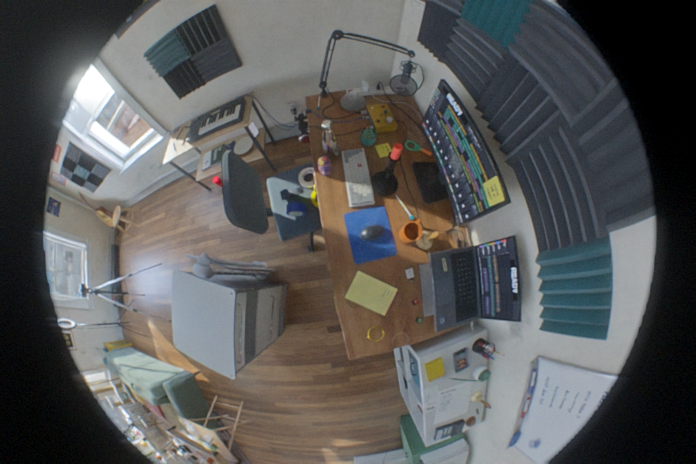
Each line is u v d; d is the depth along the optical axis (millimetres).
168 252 1572
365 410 1255
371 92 985
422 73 787
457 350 712
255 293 935
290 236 1149
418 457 629
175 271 688
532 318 449
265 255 1580
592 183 179
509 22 174
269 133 1642
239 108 1015
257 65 938
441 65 666
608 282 125
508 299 513
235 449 963
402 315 783
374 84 1372
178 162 1555
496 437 372
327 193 903
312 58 1017
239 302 740
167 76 604
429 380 668
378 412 1246
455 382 668
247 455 954
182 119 1078
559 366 234
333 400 1286
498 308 553
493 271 598
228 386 1268
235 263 926
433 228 866
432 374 675
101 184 926
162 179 1649
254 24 598
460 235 858
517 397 390
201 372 1279
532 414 237
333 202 893
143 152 1070
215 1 291
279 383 1317
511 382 472
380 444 1118
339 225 870
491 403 563
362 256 836
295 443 1109
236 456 907
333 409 1259
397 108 1028
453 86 665
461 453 489
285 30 725
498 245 579
